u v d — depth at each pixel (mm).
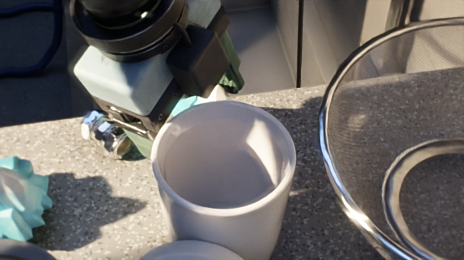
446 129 637
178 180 518
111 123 608
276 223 482
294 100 655
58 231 569
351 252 561
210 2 490
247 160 527
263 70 1871
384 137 596
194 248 461
